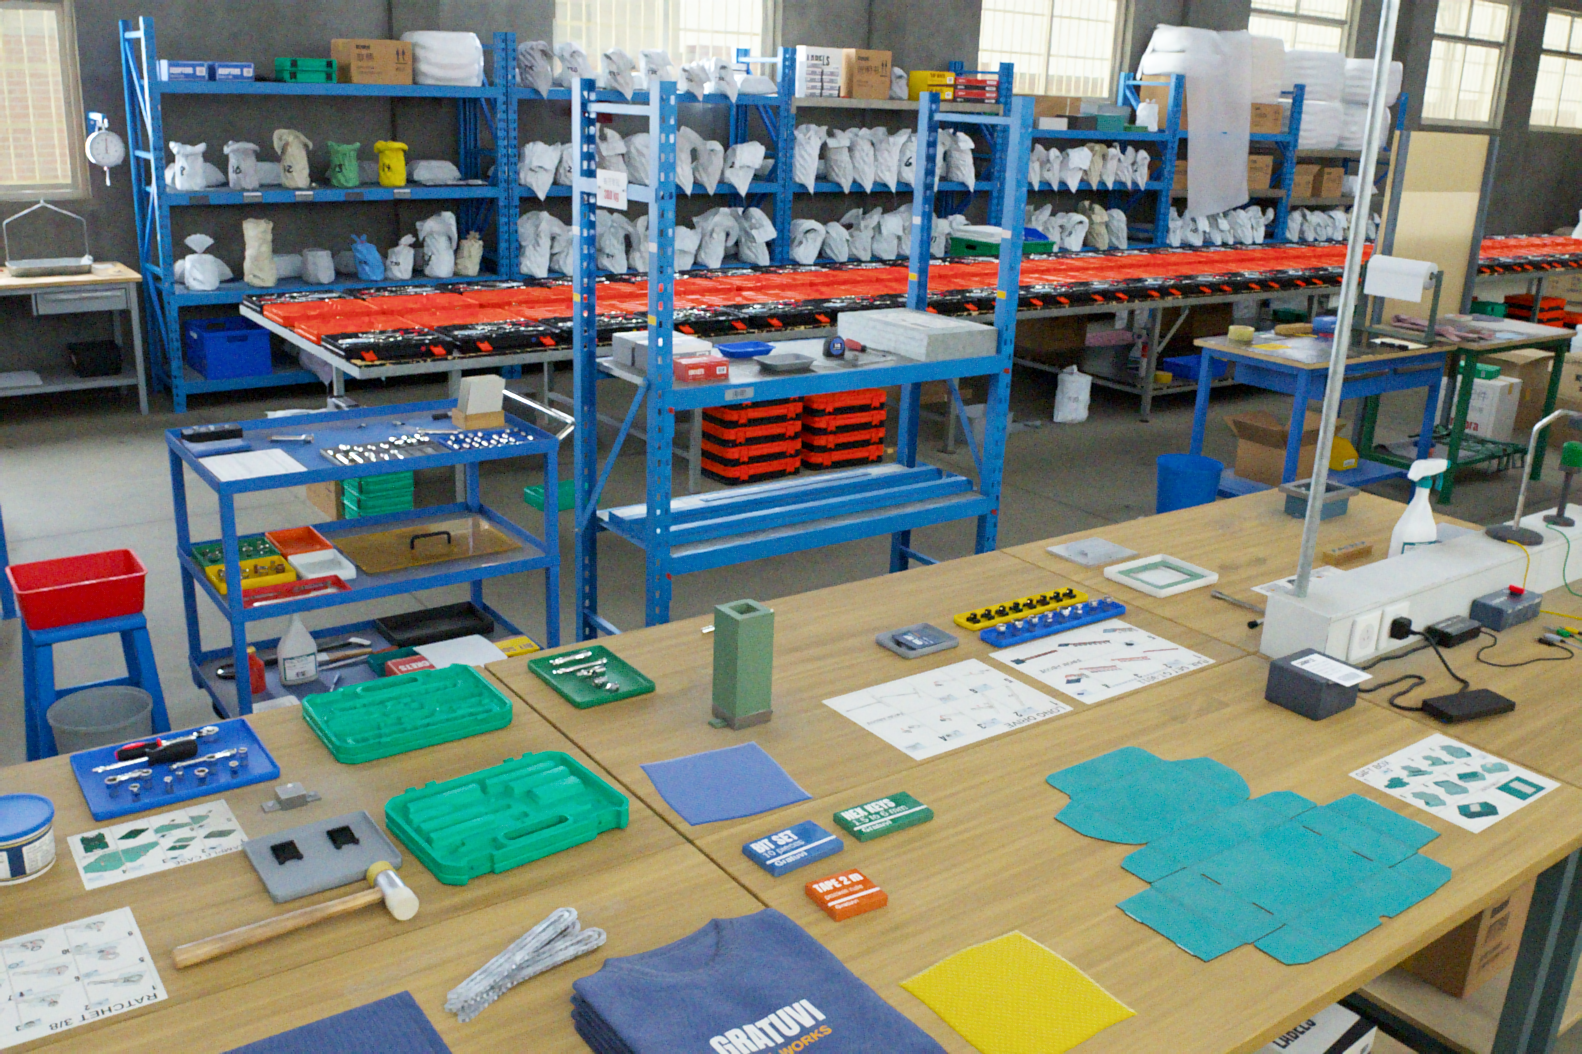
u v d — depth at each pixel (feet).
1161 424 26.079
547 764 6.580
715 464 21.064
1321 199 42.090
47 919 5.335
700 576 17.051
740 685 7.139
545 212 27.490
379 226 27.486
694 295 22.034
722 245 29.567
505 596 16.133
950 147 32.908
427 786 6.303
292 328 18.754
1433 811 6.628
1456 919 5.821
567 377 28.016
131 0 23.693
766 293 22.618
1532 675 8.309
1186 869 6.045
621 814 6.179
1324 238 42.441
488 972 5.078
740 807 6.445
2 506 18.600
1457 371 24.076
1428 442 21.009
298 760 6.698
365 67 24.530
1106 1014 5.066
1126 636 8.686
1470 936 8.126
